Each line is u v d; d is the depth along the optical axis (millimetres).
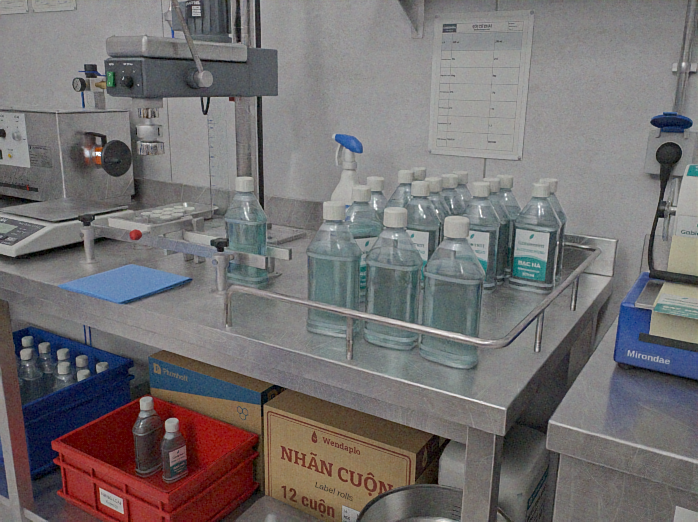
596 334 1473
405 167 1634
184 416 1741
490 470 867
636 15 1293
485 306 1169
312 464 1505
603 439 745
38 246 1437
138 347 2361
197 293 1215
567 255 1403
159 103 1309
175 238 1369
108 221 1586
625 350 906
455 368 912
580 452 763
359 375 910
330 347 977
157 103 1304
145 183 2055
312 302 947
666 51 1279
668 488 748
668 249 1285
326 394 1000
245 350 1018
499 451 880
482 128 1504
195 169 2018
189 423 1737
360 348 975
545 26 1387
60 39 2216
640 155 1344
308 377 961
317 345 984
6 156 1965
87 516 1571
